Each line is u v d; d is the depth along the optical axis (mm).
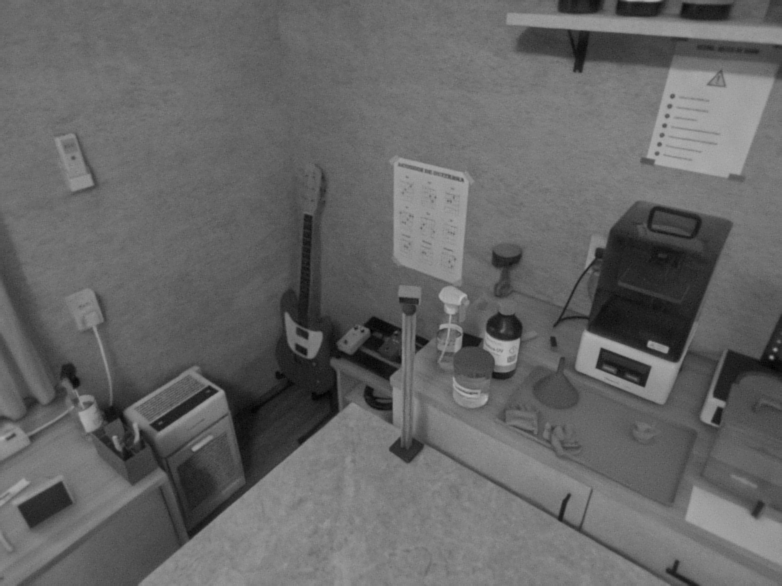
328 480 1178
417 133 1755
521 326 1346
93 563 1317
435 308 2050
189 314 2013
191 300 1999
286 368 2404
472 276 1873
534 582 985
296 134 2103
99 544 1313
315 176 2016
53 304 1593
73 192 1536
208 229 1958
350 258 2225
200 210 1903
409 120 1753
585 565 1013
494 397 1353
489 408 1320
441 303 2019
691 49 1207
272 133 2054
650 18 1104
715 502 1091
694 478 1142
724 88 1201
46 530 1272
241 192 2025
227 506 2000
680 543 1087
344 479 1180
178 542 1540
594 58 1338
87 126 1509
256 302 2280
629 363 1311
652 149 1345
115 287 1735
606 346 1332
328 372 2247
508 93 1511
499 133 1580
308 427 2335
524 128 1526
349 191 2061
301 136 2091
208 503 1935
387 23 1648
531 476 1269
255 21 1836
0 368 1429
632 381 1328
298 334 2287
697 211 1345
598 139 1416
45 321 1590
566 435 1238
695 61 1212
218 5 1709
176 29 1625
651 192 1392
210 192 1913
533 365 1458
